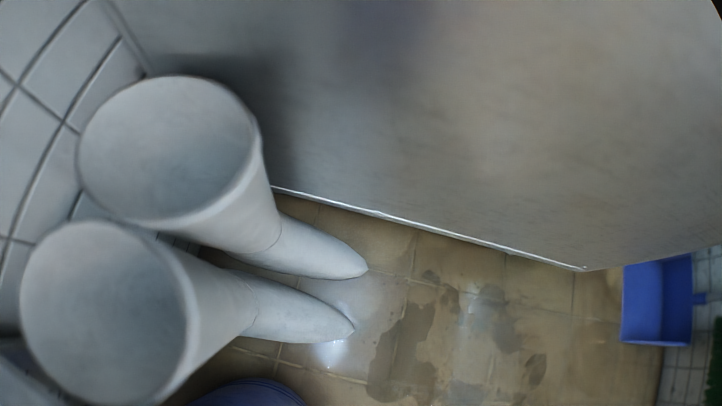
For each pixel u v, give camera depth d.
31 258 0.133
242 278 0.347
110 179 0.185
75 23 0.148
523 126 0.144
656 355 0.423
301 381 0.435
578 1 0.068
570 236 0.258
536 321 0.463
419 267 0.493
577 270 0.354
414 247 0.503
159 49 0.161
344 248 0.421
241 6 0.120
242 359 0.443
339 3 0.109
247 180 0.154
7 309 0.145
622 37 0.069
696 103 0.065
